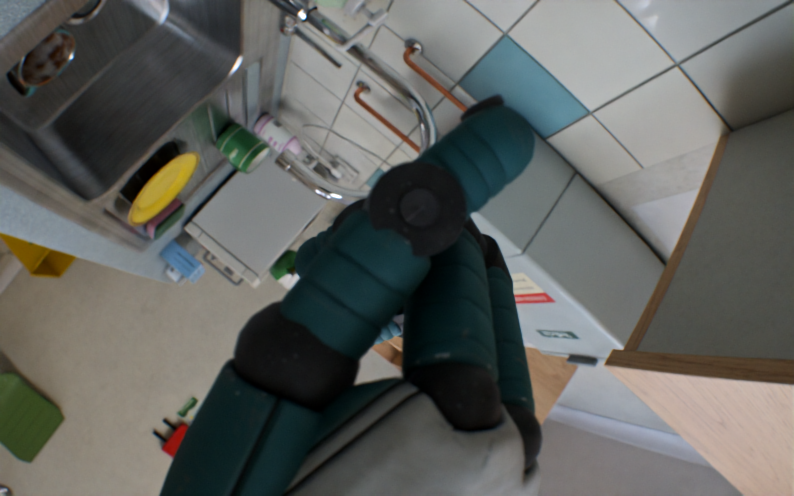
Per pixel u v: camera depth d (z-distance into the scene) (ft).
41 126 2.017
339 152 3.891
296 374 0.237
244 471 0.213
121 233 2.729
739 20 1.067
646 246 2.266
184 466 0.225
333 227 0.409
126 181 2.260
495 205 2.024
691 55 1.295
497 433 0.229
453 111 2.446
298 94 3.423
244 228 4.058
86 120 2.137
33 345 6.556
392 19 2.094
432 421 0.220
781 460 0.874
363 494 0.206
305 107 3.553
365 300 0.247
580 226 2.147
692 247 1.216
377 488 0.208
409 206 0.252
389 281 0.251
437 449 0.216
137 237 3.071
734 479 1.212
